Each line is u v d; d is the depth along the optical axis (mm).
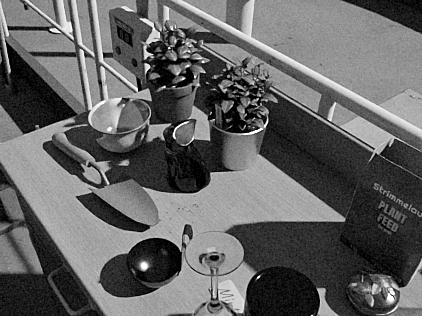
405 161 658
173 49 919
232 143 814
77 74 2741
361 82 2762
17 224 1810
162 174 853
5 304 1559
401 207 618
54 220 760
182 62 887
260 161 889
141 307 642
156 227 755
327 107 880
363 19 3478
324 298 661
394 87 2730
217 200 806
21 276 1648
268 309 519
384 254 678
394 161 673
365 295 628
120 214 775
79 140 923
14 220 1811
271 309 519
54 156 884
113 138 836
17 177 836
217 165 877
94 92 2595
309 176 860
